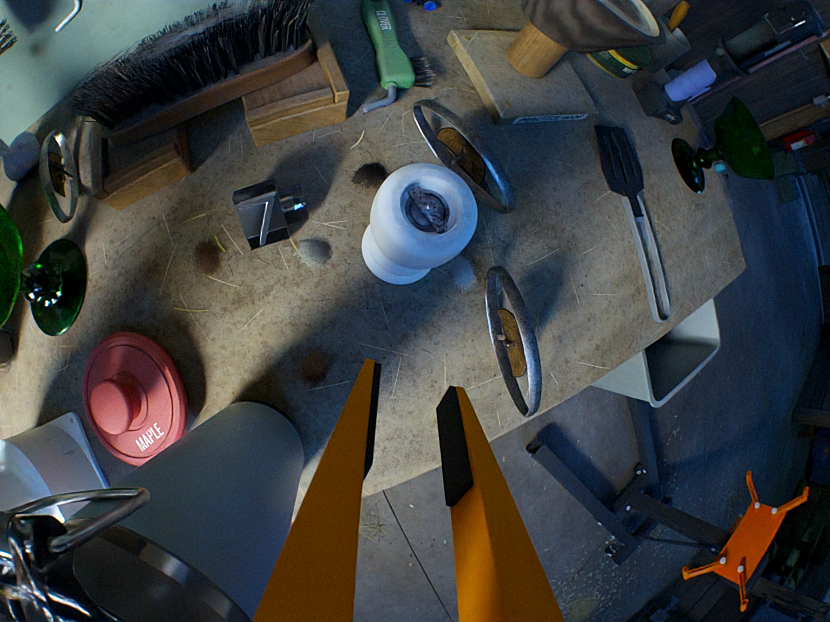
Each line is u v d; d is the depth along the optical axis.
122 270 0.225
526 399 0.299
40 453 0.151
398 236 0.161
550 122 0.315
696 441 1.546
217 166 0.244
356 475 0.054
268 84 0.217
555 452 1.299
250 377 0.250
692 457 1.540
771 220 1.984
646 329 0.336
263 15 0.158
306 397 0.259
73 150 0.204
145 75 0.148
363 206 0.271
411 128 0.281
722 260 0.387
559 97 0.299
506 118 0.286
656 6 0.339
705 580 1.382
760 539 0.537
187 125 0.236
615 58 0.307
